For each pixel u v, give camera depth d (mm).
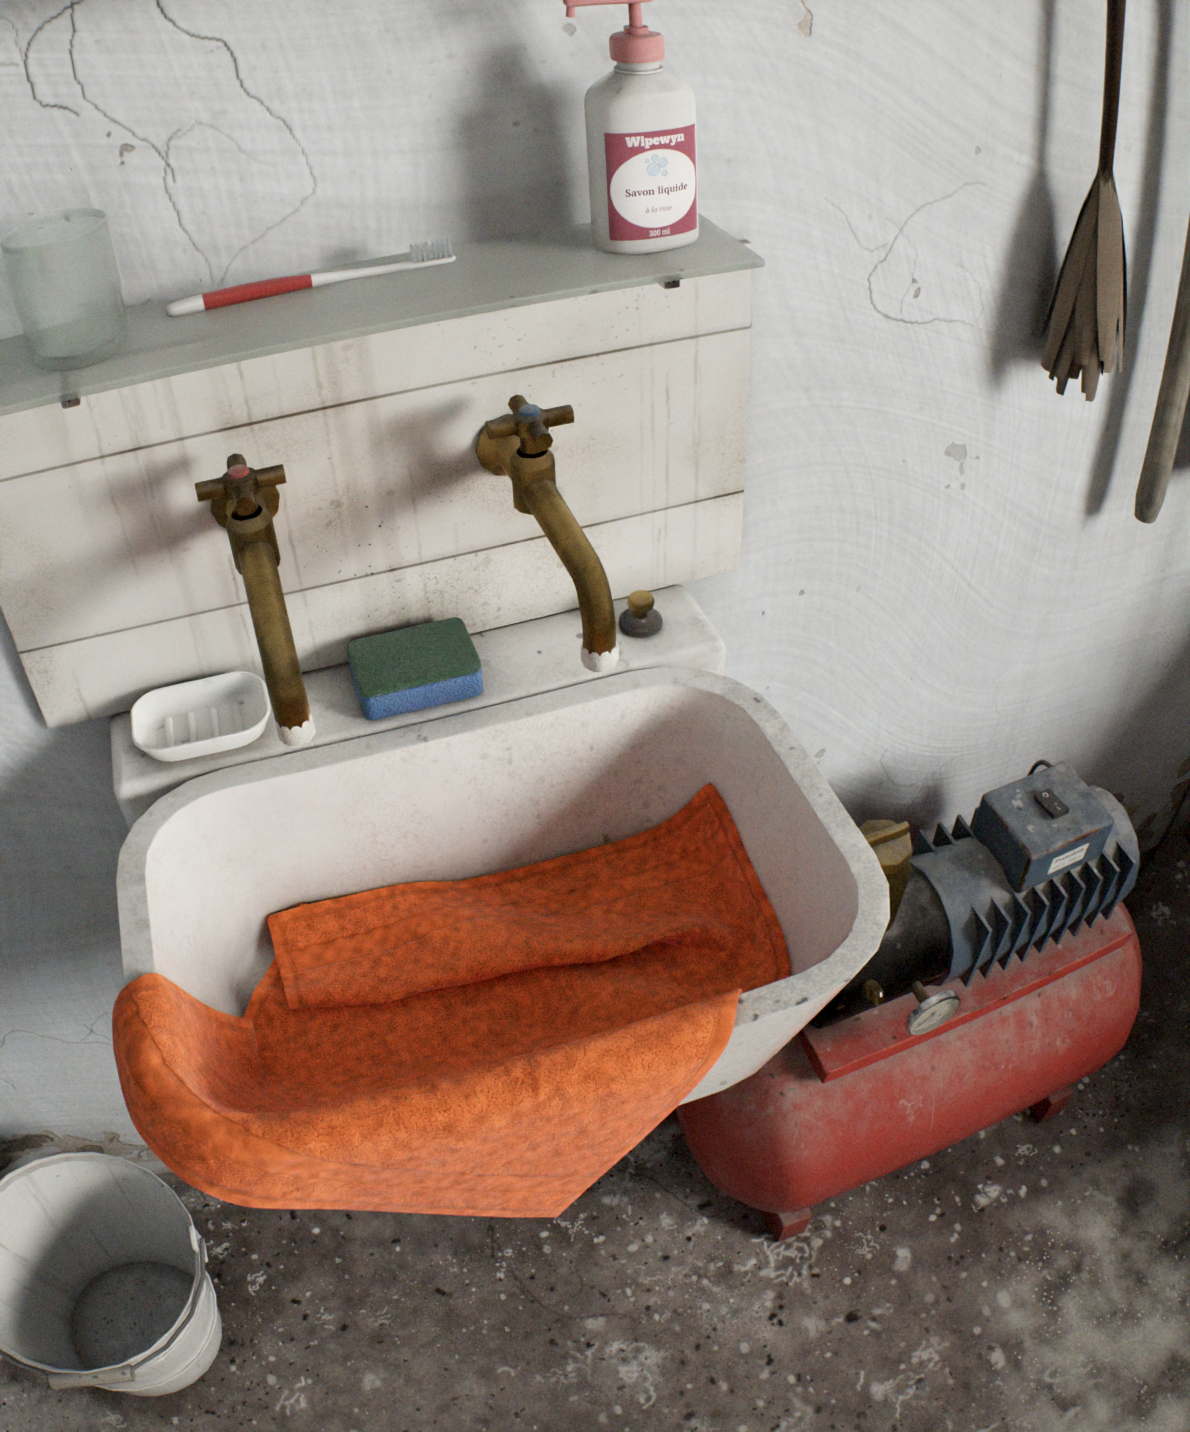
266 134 730
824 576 1061
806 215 850
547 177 790
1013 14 788
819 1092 1079
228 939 873
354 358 820
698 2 741
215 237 760
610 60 753
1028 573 1138
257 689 921
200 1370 1122
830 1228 1221
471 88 743
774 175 826
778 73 781
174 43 682
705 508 966
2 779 960
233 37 689
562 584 973
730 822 886
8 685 910
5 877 1025
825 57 781
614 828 946
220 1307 1218
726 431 929
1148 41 823
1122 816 1084
